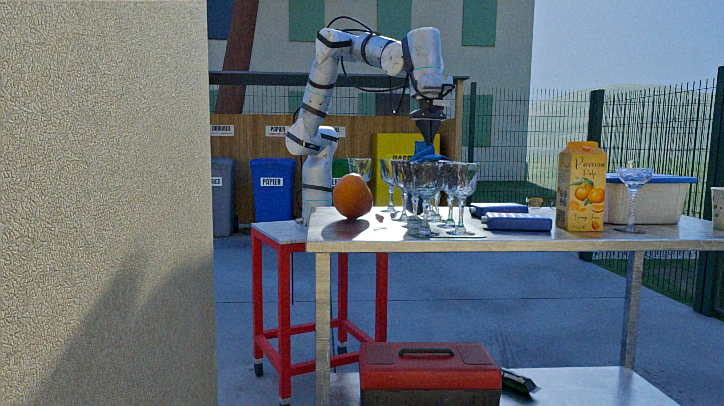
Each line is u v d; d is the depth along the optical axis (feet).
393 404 4.458
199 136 3.088
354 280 12.432
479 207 4.808
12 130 1.220
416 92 4.656
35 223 1.319
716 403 6.671
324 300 3.737
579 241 3.749
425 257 15.018
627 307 5.758
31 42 1.299
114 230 1.822
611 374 5.638
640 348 8.453
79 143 1.558
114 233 1.822
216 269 13.355
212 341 3.464
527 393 5.125
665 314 10.170
